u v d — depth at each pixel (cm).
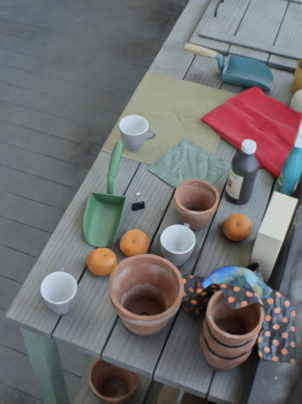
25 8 365.8
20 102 307.2
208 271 137.5
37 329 128.7
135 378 177.3
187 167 158.6
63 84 316.0
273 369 114.9
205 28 197.9
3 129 294.1
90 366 191.2
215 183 155.2
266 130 166.4
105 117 298.4
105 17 357.1
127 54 332.3
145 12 360.0
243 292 109.9
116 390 185.2
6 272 239.2
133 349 125.0
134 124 162.8
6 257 244.0
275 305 122.6
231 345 109.0
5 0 372.7
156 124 170.1
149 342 126.0
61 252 141.8
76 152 282.7
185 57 190.7
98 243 143.0
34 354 144.5
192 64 188.3
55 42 341.2
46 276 137.5
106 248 137.8
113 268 135.5
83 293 134.4
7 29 351.2
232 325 115.8
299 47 190.5
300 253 132.9
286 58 186.7
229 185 147.1
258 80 182.0
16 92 312.6
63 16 358.8
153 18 355.6
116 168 149.6
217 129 165.3
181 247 139.9
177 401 147.6
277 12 204.2
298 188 153.4
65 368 211.7
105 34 345.4
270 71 180.1
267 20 200.9
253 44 189.8
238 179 142.8
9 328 222.6
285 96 177.5
